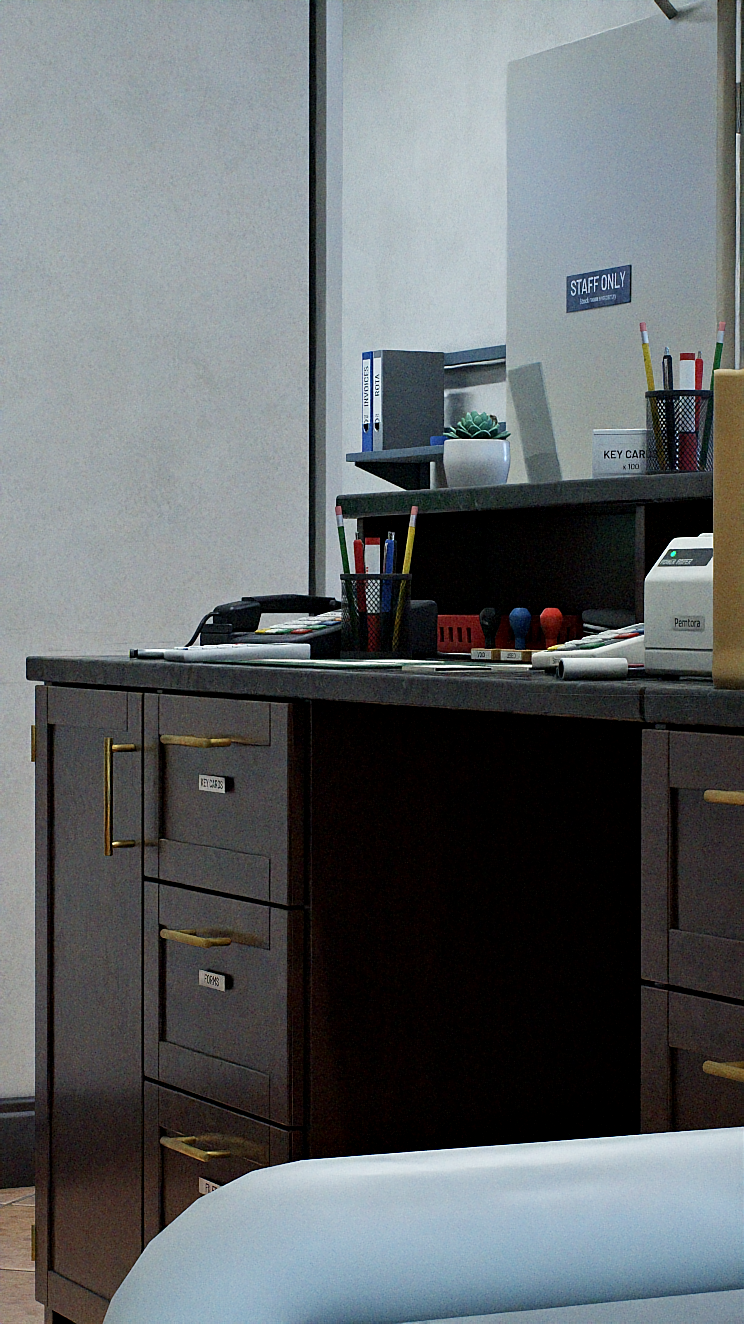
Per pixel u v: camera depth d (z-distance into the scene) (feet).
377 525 13.930
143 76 17.771
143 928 12.241
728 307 19.893
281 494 18.150
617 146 20.958
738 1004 8.509
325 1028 11.068
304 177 18.172
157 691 12.258
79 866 12.868
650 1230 0.868
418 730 11.191
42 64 17.533
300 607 13.249
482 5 26.480
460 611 14.099
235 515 18.039
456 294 26.927
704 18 19.963
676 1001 8.776
